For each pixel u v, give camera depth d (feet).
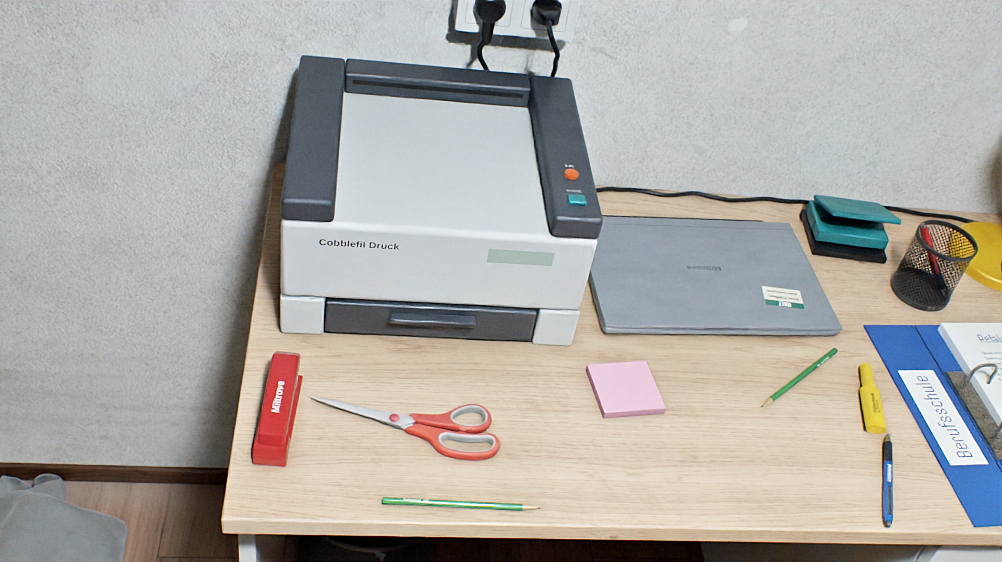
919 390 4.345
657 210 5.024
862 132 5.054
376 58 4.568
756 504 3.783
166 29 4.395
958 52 4.798
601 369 4.127
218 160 4.852
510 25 4.366
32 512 5.631
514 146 4.256
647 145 4.999
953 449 4.122
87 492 6.196
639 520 3.653
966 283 4.961
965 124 5.074
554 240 3.863
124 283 5.298
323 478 3.585
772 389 4.235
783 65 4.766
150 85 4.564
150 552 5.967
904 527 3.807
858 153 5.137
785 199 5.217
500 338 4.165
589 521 3.618
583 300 4.464
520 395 4.005
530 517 3.594
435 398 3.929
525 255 3.891
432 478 3.654
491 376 4.056
